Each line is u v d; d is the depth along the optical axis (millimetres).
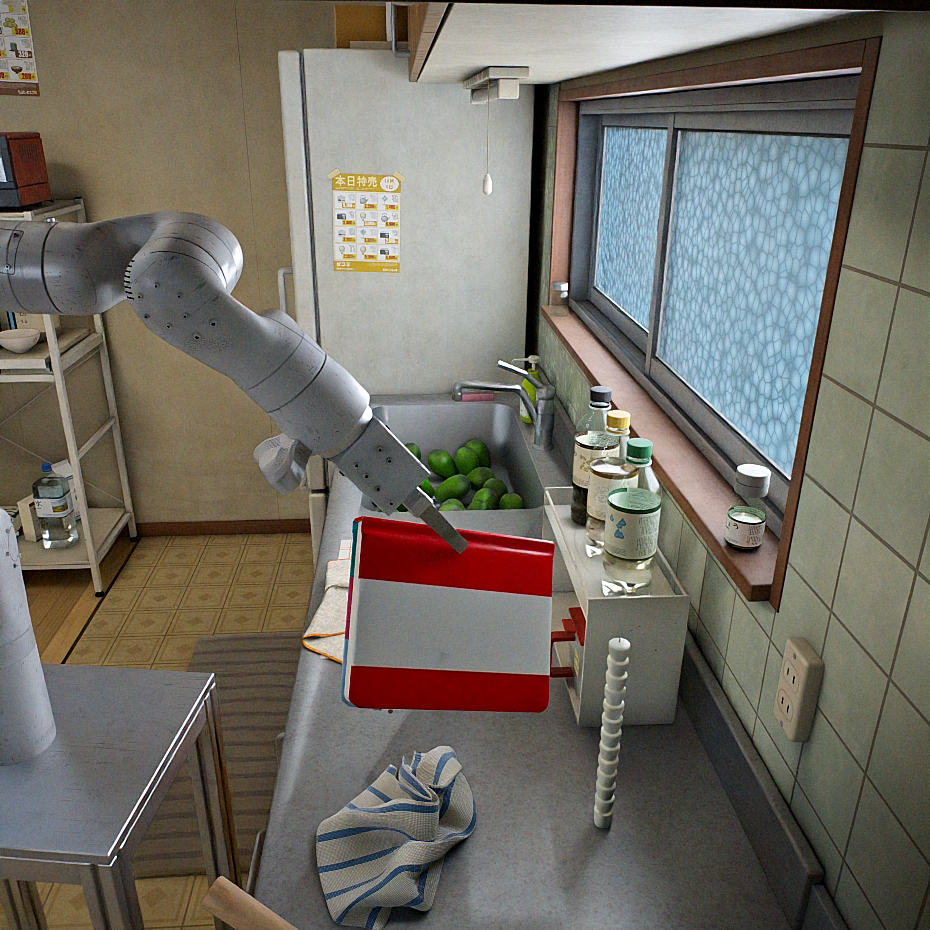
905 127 638
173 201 2817
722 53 1009
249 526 3299
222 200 2827
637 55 1144
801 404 971
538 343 2443
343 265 2300
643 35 873
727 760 976
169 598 2868
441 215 2267
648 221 1675
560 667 1169
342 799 973
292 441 687
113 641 2631
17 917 1416
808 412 798
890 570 670
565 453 1936
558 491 1319
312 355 663
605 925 823
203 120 2727
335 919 823
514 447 2232
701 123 1242
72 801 989
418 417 2328
